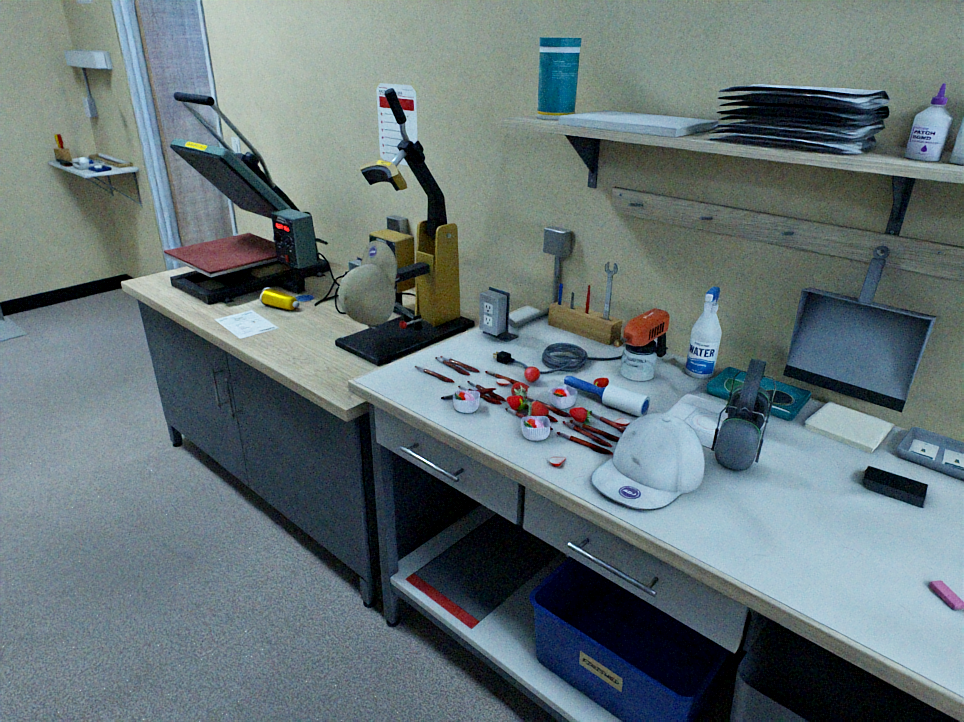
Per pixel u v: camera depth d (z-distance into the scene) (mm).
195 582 2313
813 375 1638
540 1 1892
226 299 2519
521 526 2265
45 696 1912
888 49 1383
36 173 4313
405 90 2366
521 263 2259
